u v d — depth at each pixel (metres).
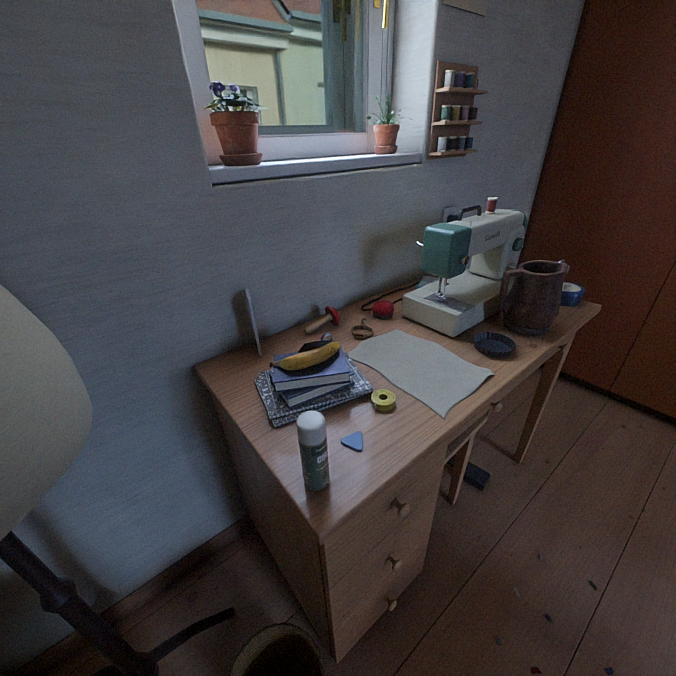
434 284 1.020
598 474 1.342
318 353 0.654
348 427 0.622
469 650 0.898
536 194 1.618
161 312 0.731
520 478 1.341
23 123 0.499
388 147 0.999
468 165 1.209
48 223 0.559
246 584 1.055
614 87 1.280
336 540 0.544
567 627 0.931
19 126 0.498
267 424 0.637
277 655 0.823
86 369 0.681
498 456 1.437
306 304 0.982
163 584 1.039
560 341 0.863
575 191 1.489
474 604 0.985
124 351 0.714
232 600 1.019
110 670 0.763
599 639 0.906
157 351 0.758
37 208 0.544
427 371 0.760
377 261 1.103
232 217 0.748
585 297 1.602
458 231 0.789
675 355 1.413
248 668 0.767
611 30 1.235
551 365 1.139
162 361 0.775
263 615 0.983
